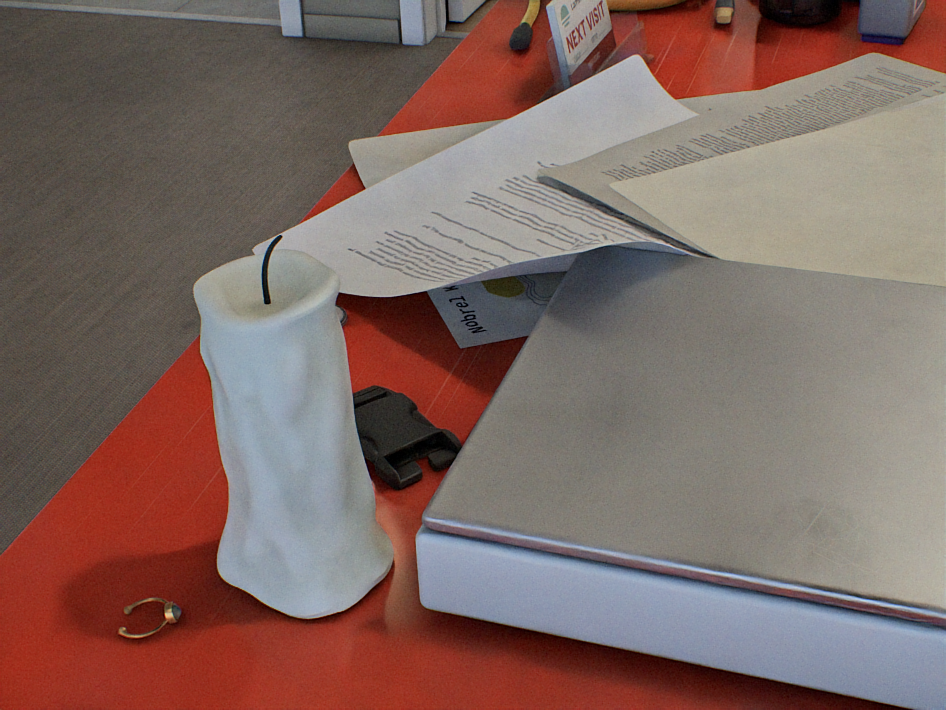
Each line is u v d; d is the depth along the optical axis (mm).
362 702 452
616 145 802
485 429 501
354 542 488
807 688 450
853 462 477
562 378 527
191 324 2467
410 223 733
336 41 3652
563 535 450
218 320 438
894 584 425
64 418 2235
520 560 455
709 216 724
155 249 2711
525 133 801
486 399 595
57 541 526
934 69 888
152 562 514
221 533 527
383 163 790
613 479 474
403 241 716
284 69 3496
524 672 461
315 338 445
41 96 3401
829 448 484
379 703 452
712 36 953
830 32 951
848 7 992
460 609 475
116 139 3165
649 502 463
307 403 452
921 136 799
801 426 496
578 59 862
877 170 762
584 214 733
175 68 3529
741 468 476
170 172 3006
